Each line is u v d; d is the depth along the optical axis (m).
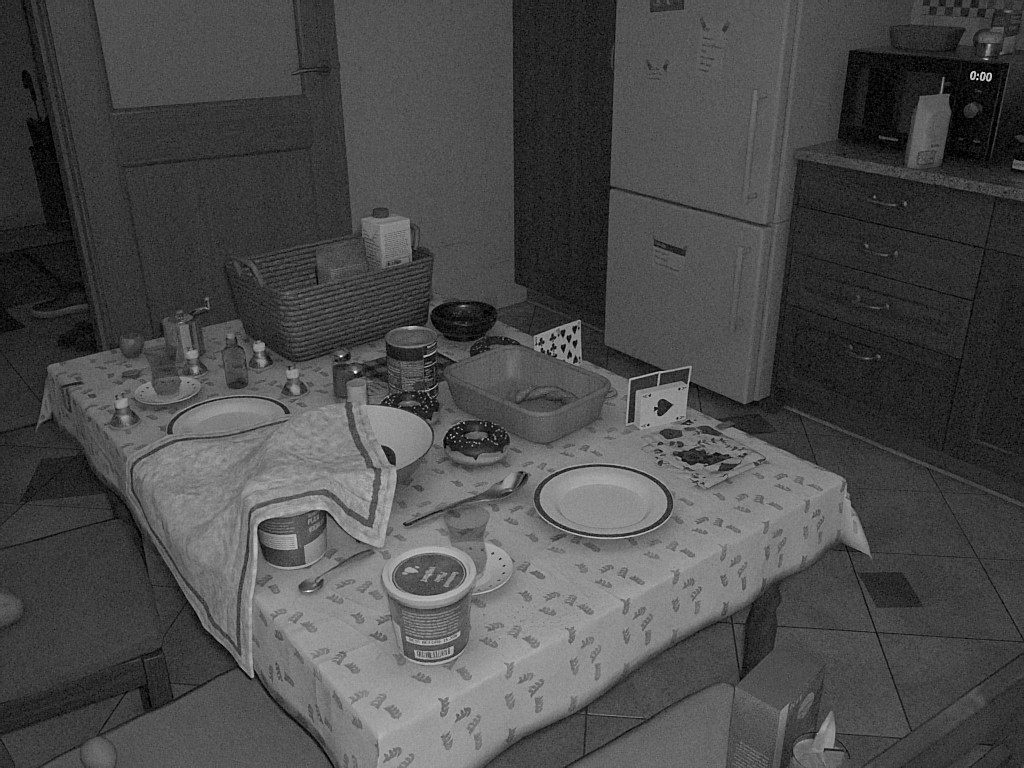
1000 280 2.526
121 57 2.849
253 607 1.165
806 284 3.020
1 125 5.269
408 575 1.038
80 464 2.978
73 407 1.705
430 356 1.604
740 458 1.445
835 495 1.400
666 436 1.514
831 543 1.436
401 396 1.578
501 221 4.070
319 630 1.100
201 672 2.124
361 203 3.612
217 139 3.054
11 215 5.450
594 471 1.389
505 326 1.966
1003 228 2.483
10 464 2.981
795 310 3.074
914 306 2.749
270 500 1.161
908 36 2.793
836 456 2.995
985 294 2.568
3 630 1.547
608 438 1.520
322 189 3.282
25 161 5.403
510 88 3.868
